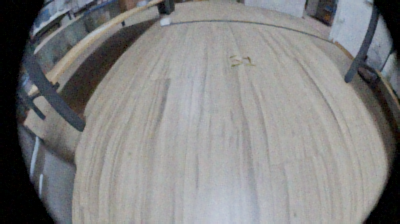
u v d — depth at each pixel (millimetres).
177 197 221
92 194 189
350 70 389
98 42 989
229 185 237
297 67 495
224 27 791
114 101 395
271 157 268
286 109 352
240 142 298
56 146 251
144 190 225
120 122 339
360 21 382
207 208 207
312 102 366
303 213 167
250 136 307
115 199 198
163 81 444
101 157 263
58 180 128
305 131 301
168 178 247
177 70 481
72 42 364
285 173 239
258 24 879
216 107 366
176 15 1144
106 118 348
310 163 243
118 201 196
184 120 342
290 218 168
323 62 553
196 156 281
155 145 297
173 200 216
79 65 685
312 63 530
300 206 181
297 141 286
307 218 155
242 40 647
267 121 331
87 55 791
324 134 287
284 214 178
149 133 318
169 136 313
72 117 264
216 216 195
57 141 267
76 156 249
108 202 188
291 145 281
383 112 283
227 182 241
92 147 279
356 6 337
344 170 200
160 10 1263
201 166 266
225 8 1322
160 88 422
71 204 136
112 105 383
